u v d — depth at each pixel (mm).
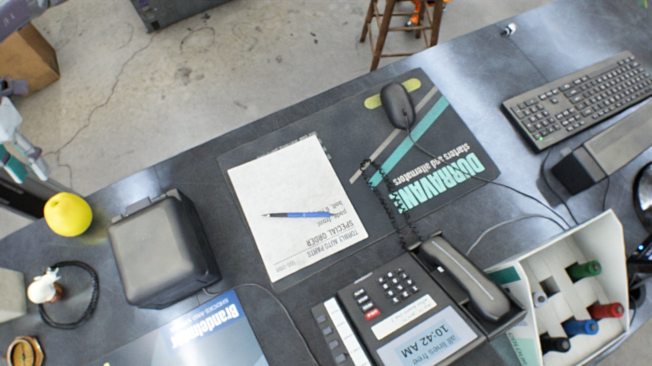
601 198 655
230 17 2202
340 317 539
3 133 442
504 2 2214
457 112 734
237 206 664
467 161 687
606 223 507
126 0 2313
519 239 630
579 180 620
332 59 2050
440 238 581
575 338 529
